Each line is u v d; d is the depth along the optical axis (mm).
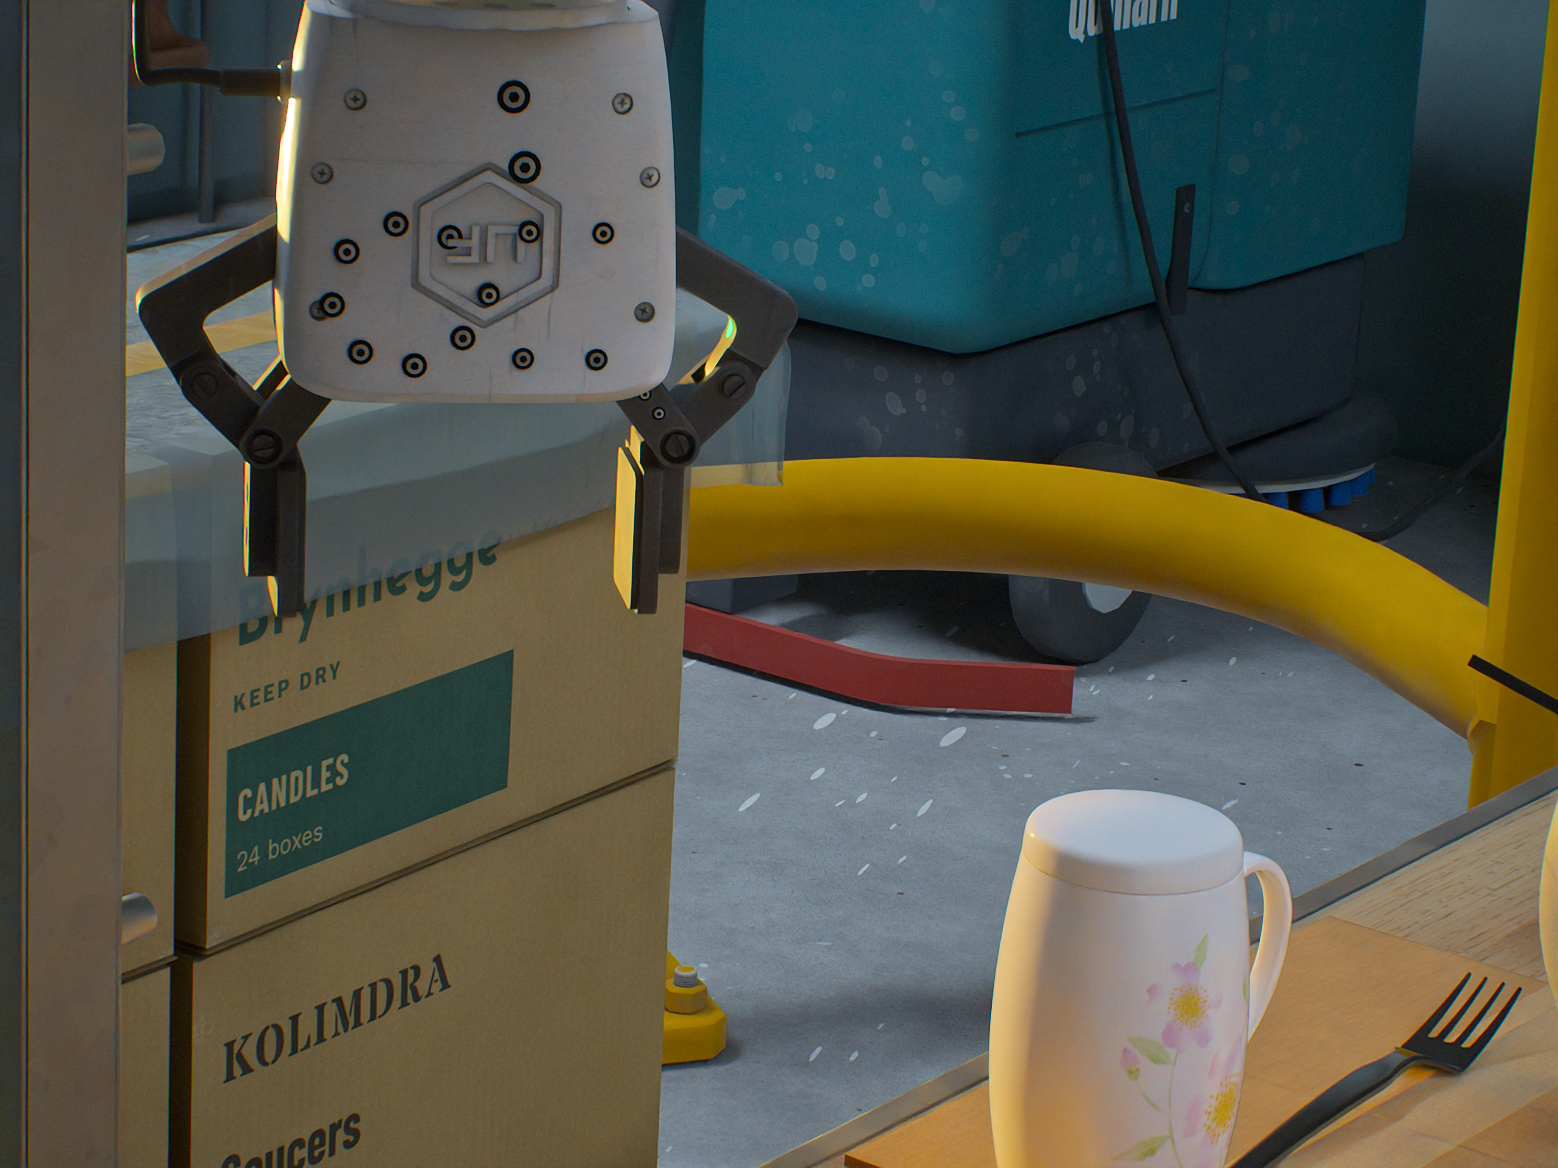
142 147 1085
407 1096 2404
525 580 2387
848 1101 3108
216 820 2219
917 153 3838
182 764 2216
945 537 3170
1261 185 4198
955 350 3895
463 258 1130
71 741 1097
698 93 3968
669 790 2546
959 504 3167
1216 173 4169
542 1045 2496
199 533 2175
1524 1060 1547
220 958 2255
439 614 2330
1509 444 2790
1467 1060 1536
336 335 1131
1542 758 2820
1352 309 4434
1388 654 2951
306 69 1118
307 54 1118
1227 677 4059
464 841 2394
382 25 1112
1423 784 3807
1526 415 2769
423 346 1135
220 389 1148
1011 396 3967
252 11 5666
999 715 3923
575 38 1121
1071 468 3192
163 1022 2230
